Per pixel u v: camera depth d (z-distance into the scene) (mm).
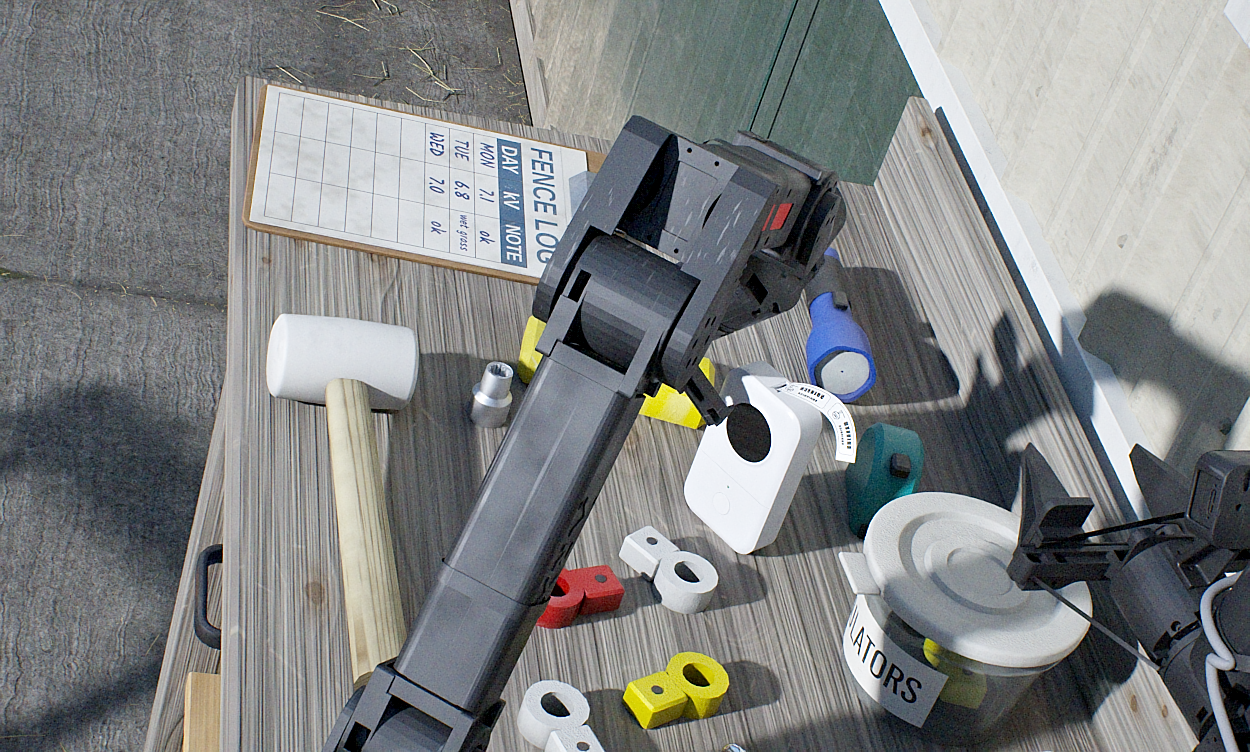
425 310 1691
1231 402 1514
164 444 2808
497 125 1952
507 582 1118
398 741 1128
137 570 2612
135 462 2765
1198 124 1577
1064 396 1661
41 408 2797
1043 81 1873
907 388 1796
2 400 2788
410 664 1130
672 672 1410
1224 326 1537
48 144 3281
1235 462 1133
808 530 1604
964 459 1736
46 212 3141
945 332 1852
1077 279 1755
